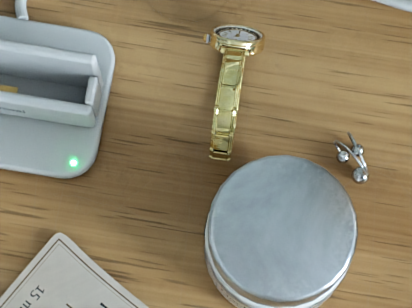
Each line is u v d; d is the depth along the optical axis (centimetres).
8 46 47.3
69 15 52.4
